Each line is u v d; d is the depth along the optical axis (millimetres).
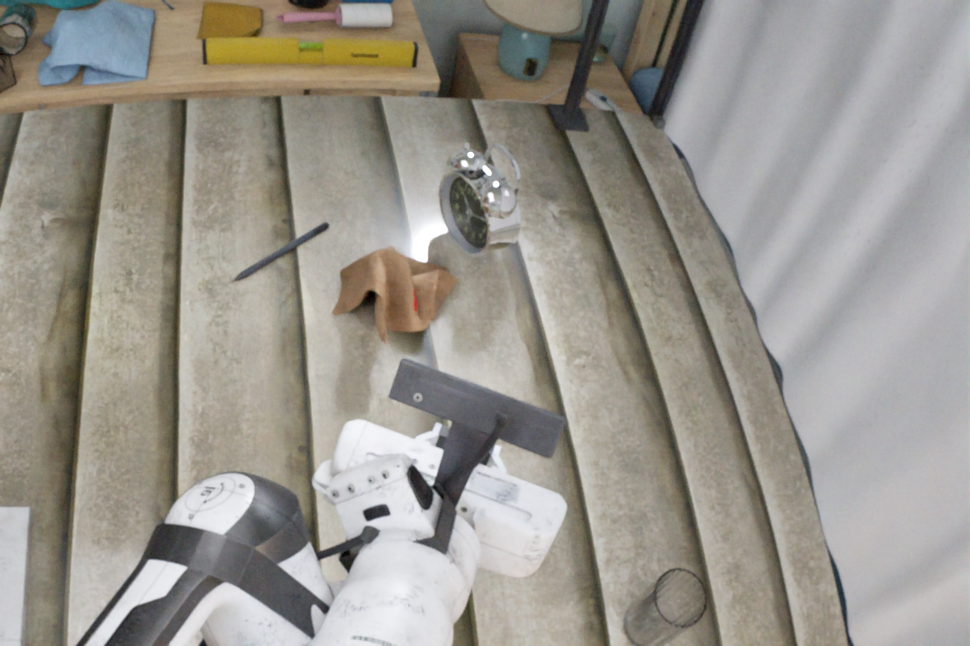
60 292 1103
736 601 864
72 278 1115
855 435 841
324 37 1548
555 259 1125
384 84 1484
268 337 1060
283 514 548
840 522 862
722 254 1139
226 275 1111
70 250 1140
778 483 940
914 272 694
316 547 919
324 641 532
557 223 1161
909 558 724
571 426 989
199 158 1229
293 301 1088
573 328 1064
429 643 525
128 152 1240
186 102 1300
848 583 849
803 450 1291
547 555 906
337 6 1612
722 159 1118
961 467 630
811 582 868
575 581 889
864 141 756
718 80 1094
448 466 614
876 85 704
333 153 1232
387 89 1495
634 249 1138
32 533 930
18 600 873
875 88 708
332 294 1093
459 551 590
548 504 669
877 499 784
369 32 1559
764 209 1027
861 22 703
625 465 961
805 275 929
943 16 544
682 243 1147
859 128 761
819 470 924
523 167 1221
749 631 843
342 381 1026
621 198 1192
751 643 836
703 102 1154
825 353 897
